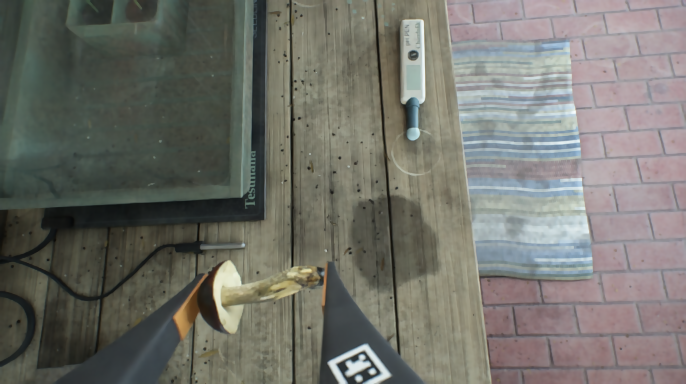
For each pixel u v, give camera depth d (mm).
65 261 361
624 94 1242
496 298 1135
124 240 360
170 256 353
